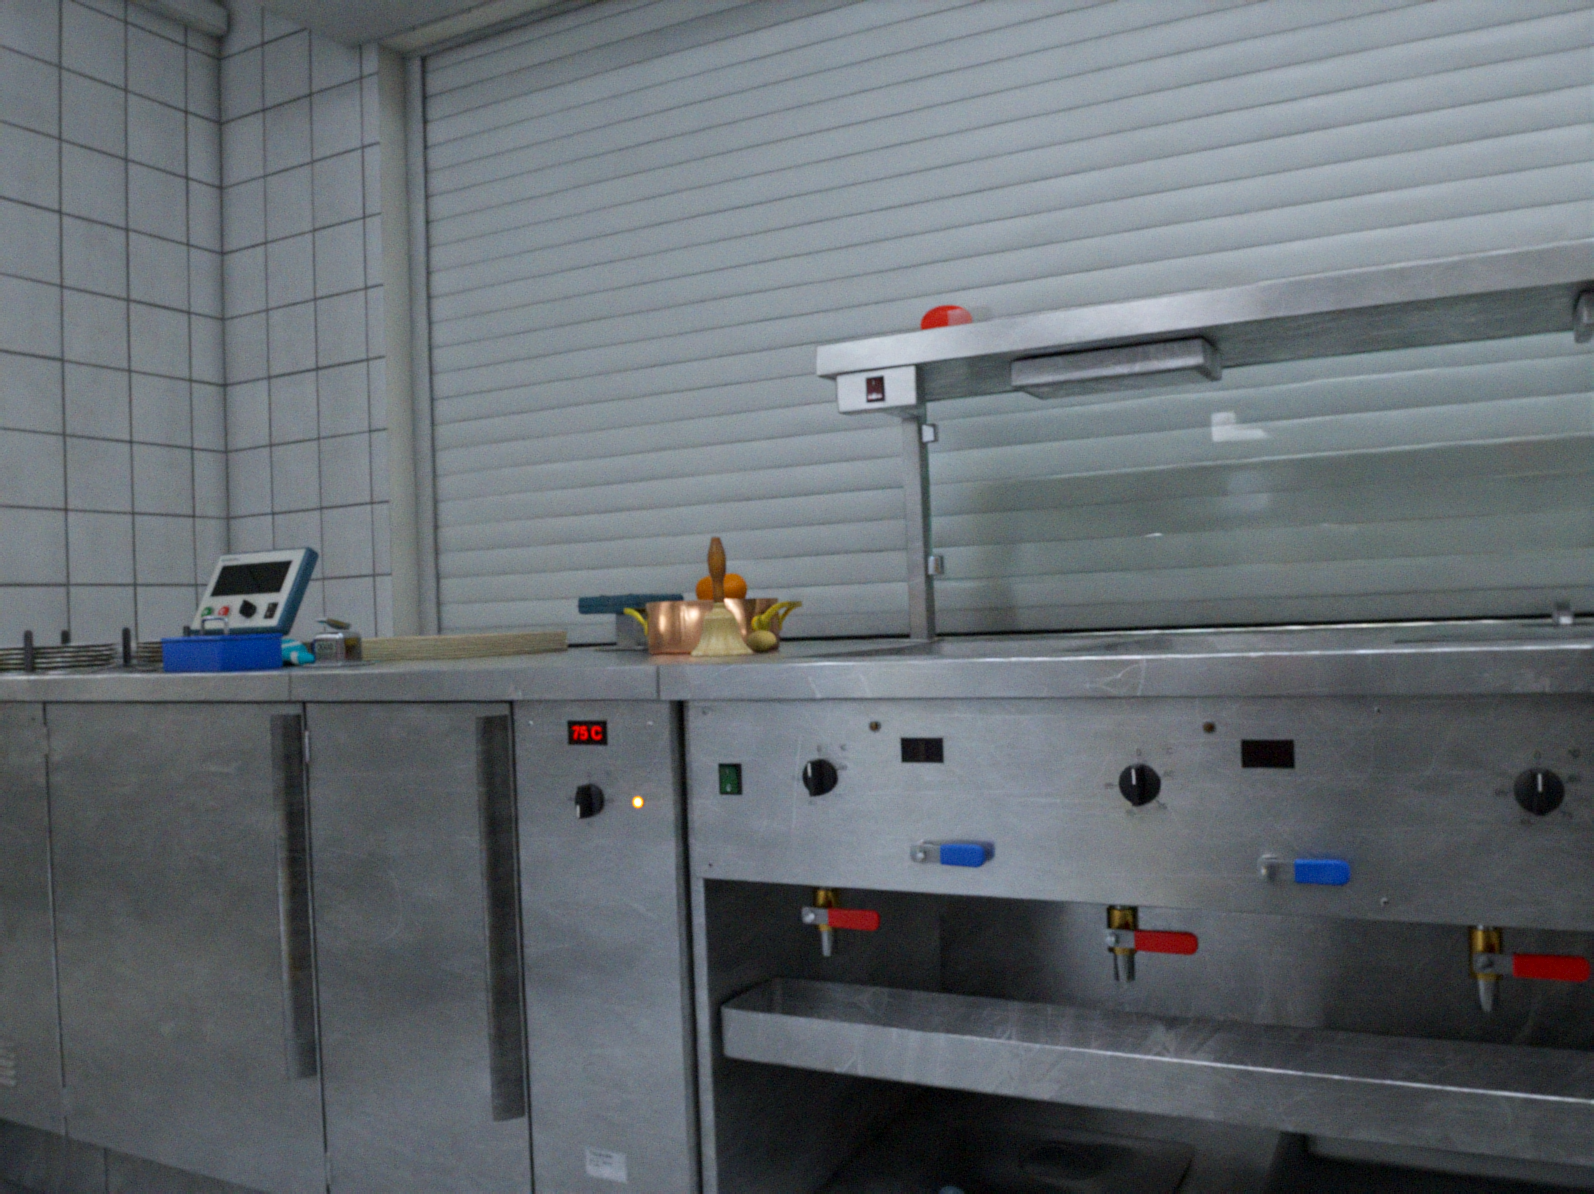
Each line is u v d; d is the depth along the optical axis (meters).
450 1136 1.656
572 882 1.562
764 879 1.441
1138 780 1.230
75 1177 2.130
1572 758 1.082
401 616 2.730
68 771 2.013
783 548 2.388
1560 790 1.080
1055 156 2.148
